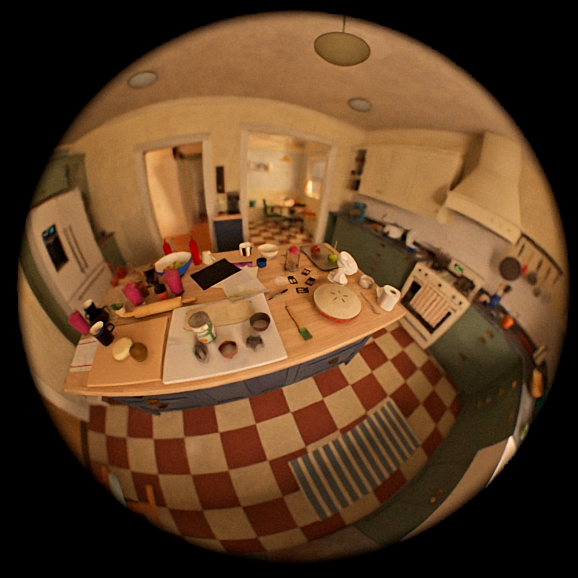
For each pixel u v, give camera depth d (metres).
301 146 3.951
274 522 0.326
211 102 1.113
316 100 1.258
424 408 0.991
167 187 2.793
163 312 0.602
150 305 0.555
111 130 0.623
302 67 0.619
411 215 1.907
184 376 0.397
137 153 1.105
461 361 1.065
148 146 1.132
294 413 1.031
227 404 1.015
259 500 0.466
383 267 2.070
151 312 0.556
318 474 0.651
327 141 2.040
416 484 0.374
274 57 0.477
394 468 0.612
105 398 0.649
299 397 1.143
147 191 1.533
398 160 1.549
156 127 1.020
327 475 0.642
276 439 0.855
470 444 0.344
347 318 0.649
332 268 1.036
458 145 0.863
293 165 4.498
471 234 1.155
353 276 1.015
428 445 0.694
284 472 0.660
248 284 0.835
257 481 0.584
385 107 1.023
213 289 0.773
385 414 1.002
